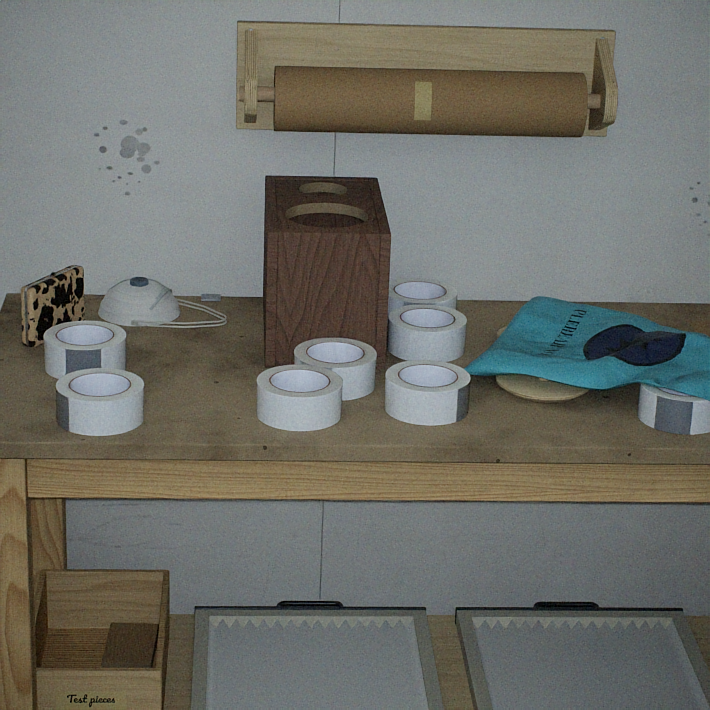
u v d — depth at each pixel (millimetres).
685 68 2756
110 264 2818
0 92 2710
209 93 2728
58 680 2590
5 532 2389
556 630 2920
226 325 2723
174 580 3026
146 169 2766
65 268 2667
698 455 2372
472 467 2409
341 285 2534
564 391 2498
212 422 2390
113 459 2328
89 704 2607
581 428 2415
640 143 2795
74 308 2674
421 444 2349
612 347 2583
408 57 2705
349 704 2707
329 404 2376
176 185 2778
